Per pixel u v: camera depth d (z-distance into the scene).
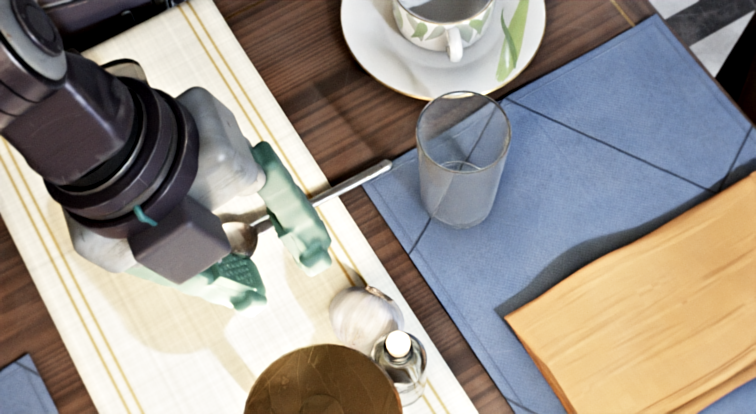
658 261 0.848
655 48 0.942
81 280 0.866
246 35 0.961
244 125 0.921
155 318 0.852
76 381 0.832
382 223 0.882
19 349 0.844
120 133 0.450
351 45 0.933
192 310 0.854
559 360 0.811
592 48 0.947
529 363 0.828
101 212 0.466
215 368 0.834
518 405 0.813
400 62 0.931
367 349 0.792
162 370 0.834
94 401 0.824
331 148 0.912
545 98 0.924
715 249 0.853
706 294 0.834
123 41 0.956
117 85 0.456
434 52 0.939
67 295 0.861
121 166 0.499
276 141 0.914
